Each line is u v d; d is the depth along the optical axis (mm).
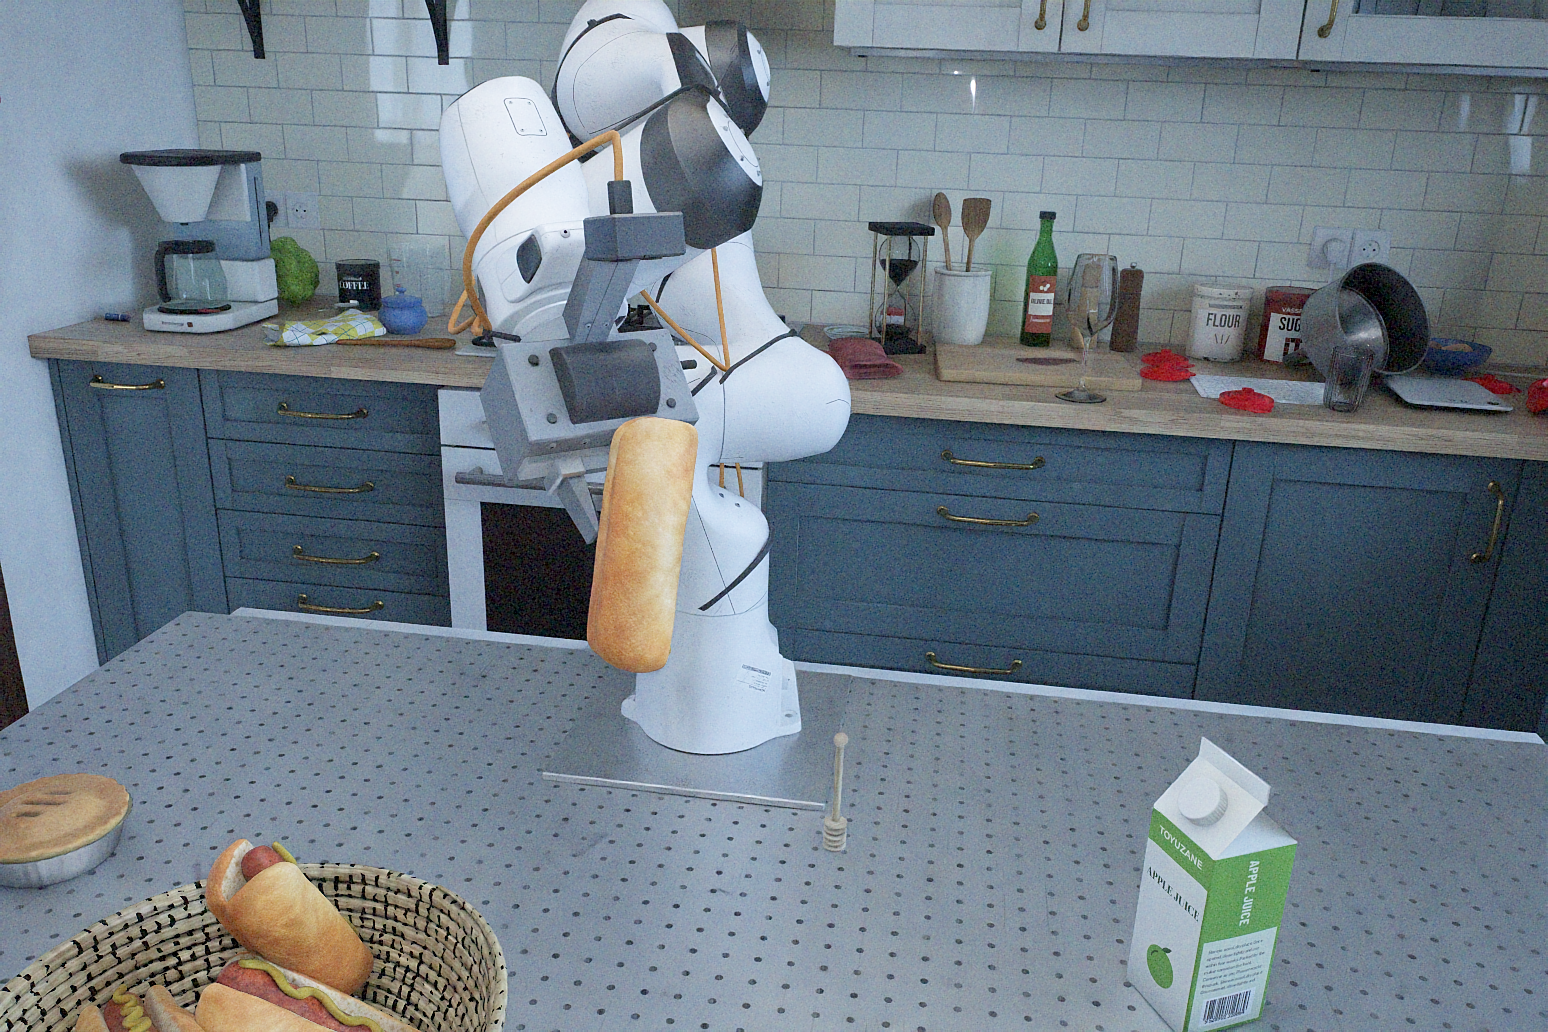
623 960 904
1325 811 1131
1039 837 1075
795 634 2270
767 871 1014
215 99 2679
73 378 2312
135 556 2432
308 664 1344
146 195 2555
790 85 2496
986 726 1265
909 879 1010
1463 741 1270
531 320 739
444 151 778
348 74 2619
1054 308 2566
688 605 1143
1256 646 2156
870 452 2142
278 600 2408
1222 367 2358
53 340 2248
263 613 1475
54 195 2295
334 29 2592
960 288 2424
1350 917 983
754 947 923
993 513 2138
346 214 2722
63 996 731
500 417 729
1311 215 2435
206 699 1261
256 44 2619
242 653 1364
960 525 2154
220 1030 680
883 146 2509
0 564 2214
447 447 2202
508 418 717
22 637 2303
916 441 2124
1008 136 2468
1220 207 2454
